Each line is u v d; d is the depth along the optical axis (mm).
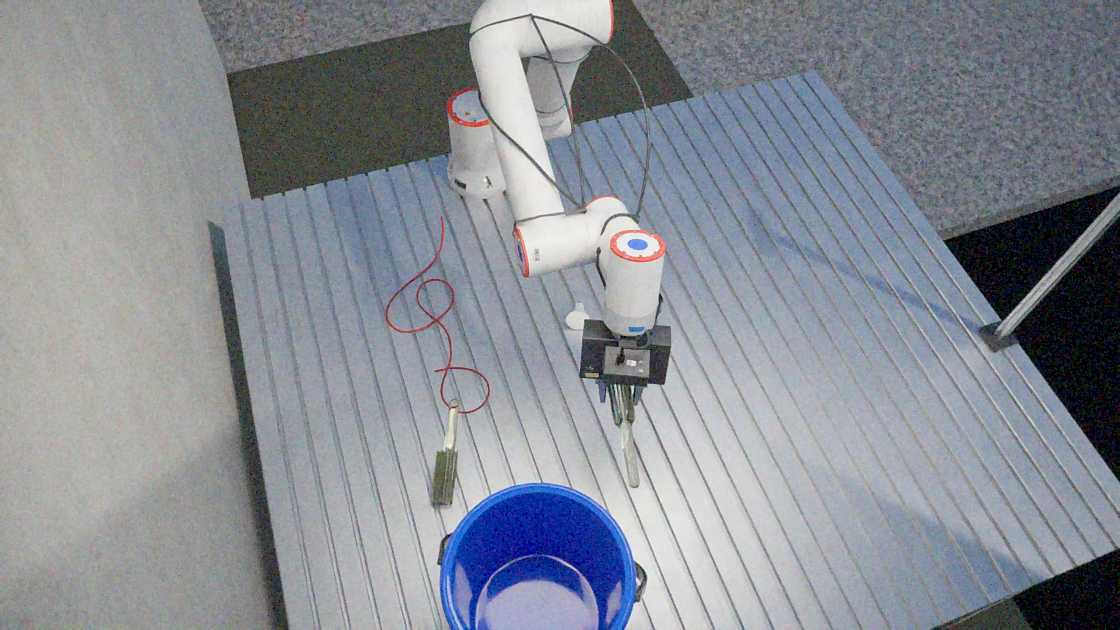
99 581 764
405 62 3330
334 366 1593
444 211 1832
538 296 1701
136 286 1173
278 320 1646
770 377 1615
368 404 1551
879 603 1380
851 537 1442
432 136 3107
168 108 1809
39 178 908
